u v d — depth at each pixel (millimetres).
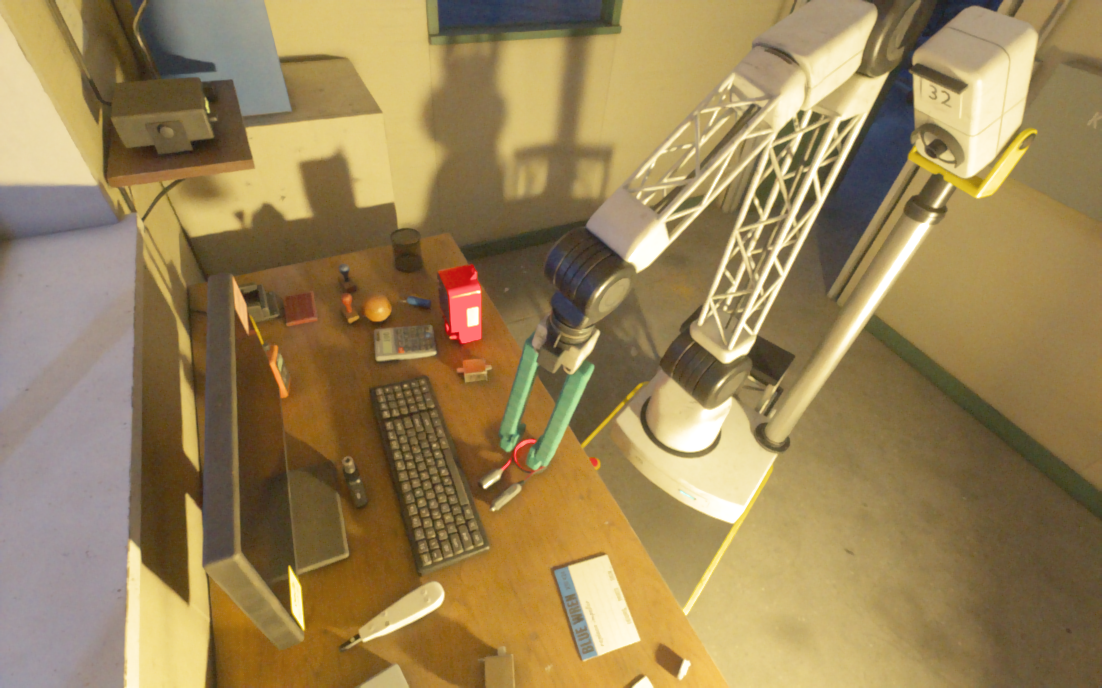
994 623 1713
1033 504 2044
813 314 2729
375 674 839
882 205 2442
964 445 2217
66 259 920
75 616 548
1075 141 1738
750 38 2679
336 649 858
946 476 2099
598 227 664
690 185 639
